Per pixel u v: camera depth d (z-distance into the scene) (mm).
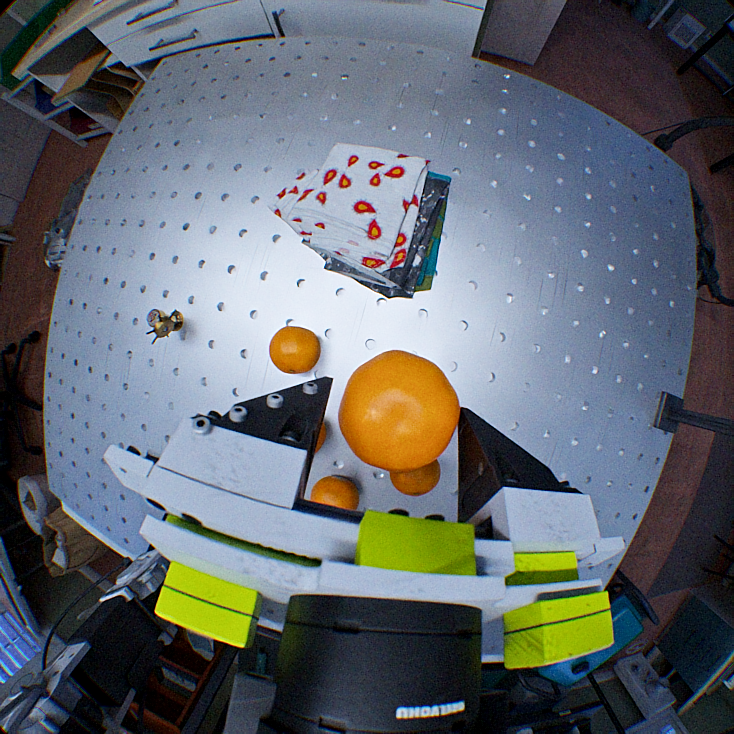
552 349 383
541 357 384
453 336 388
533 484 105
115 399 416
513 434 392
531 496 97
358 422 140
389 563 64
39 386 1199
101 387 417
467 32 383
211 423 96
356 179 358
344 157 361
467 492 127
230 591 76
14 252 1168
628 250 366
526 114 360
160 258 399
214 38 442
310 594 66
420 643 52
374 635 53
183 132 384
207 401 407
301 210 372
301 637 57
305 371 362
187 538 65
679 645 870
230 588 77
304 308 394
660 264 364
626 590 777
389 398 138
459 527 74
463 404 393
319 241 369
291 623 63
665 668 927
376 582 60
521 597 69
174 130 384
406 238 354
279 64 370
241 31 431
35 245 1153
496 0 615
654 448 382
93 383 417
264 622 433
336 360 396
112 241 401
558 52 951
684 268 360
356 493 370
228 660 772
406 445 139
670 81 878
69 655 95
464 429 151
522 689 958
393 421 139
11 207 1092
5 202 1013
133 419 416
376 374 144
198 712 490
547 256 375
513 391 389
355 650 51
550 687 916
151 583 246
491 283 382
